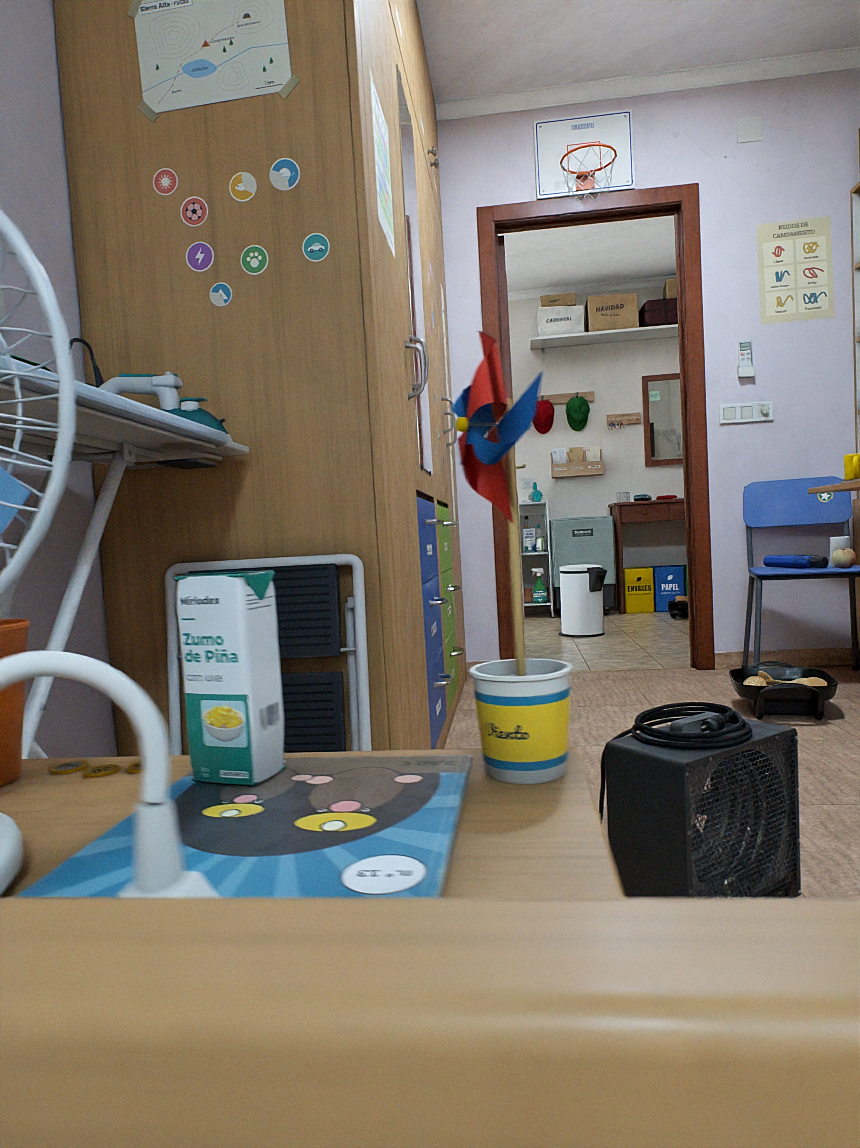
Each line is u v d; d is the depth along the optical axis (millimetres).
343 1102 60
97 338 1454
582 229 4601
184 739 1491
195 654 409
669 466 5701
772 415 3127
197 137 1404
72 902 82
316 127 1376
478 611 3341
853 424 3102
